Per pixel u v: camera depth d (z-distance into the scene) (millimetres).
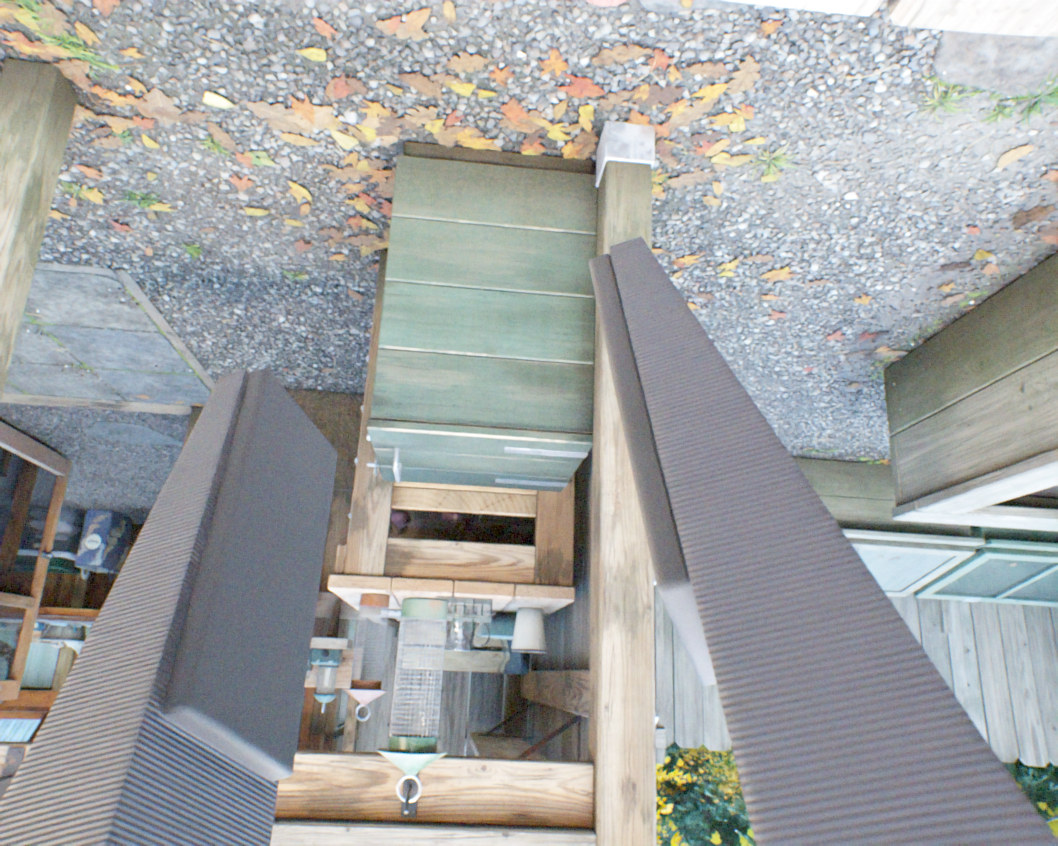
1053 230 1843
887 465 3759
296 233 2018
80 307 2496
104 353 2862
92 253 2177
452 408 1460
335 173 1751
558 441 1453
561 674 1976
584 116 1538
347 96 1533
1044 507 2551
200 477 64
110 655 55
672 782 16913
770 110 1514
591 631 1330
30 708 5887
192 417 3397
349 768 1195
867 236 1916
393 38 1389
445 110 1557
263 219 1962
